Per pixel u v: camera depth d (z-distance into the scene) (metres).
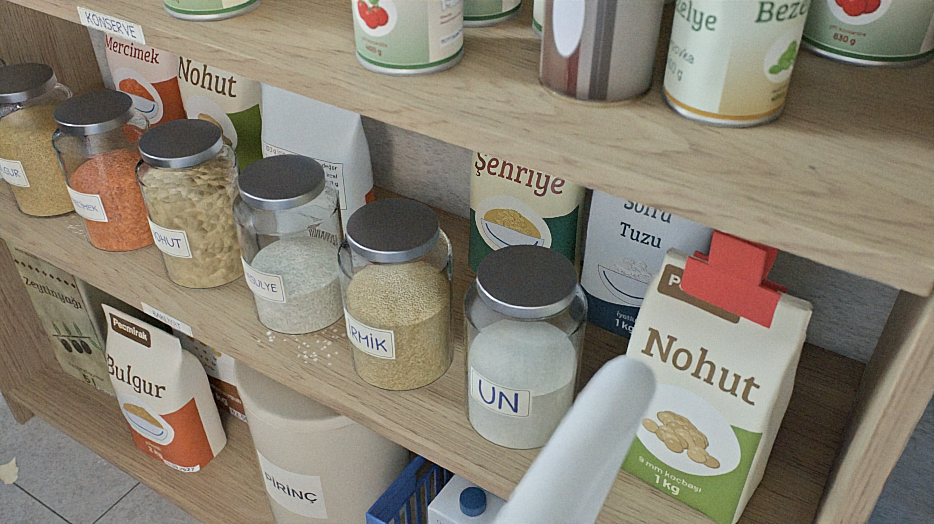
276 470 1.040
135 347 1.139
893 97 0.531
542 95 0.535
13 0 0.707
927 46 0.561
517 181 0.827
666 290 0.616
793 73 0.559
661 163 0.470
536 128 0.502
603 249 0.800
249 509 1.176
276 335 0.850
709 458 0.641
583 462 0.285
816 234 0.420
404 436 0.748
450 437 0.746
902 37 0.550
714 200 0.441
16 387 1.360
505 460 0.725
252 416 1.000
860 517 0.498
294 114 0.872
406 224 0.721
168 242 0.863
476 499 0.934
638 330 0.632
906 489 0.896
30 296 1.270
